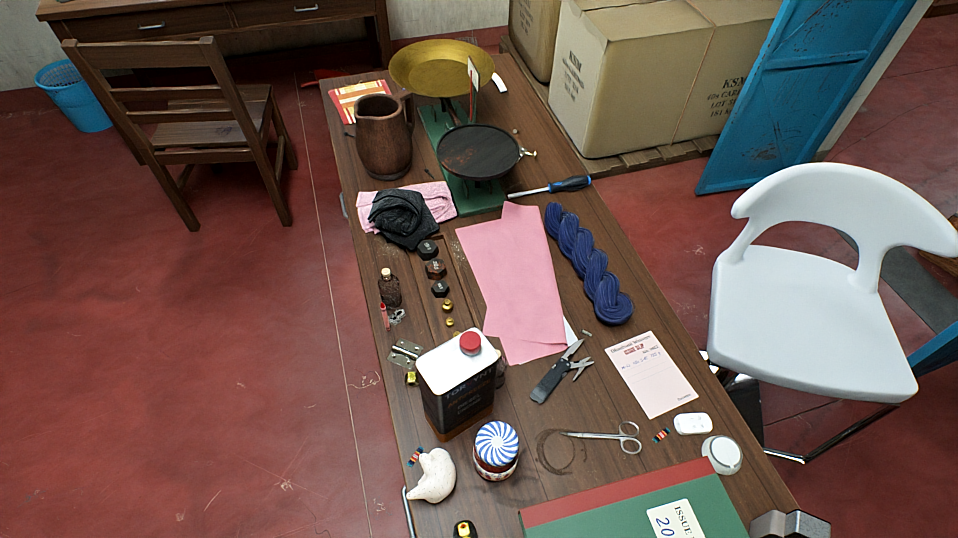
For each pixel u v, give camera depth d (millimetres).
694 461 830
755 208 1229
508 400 909
